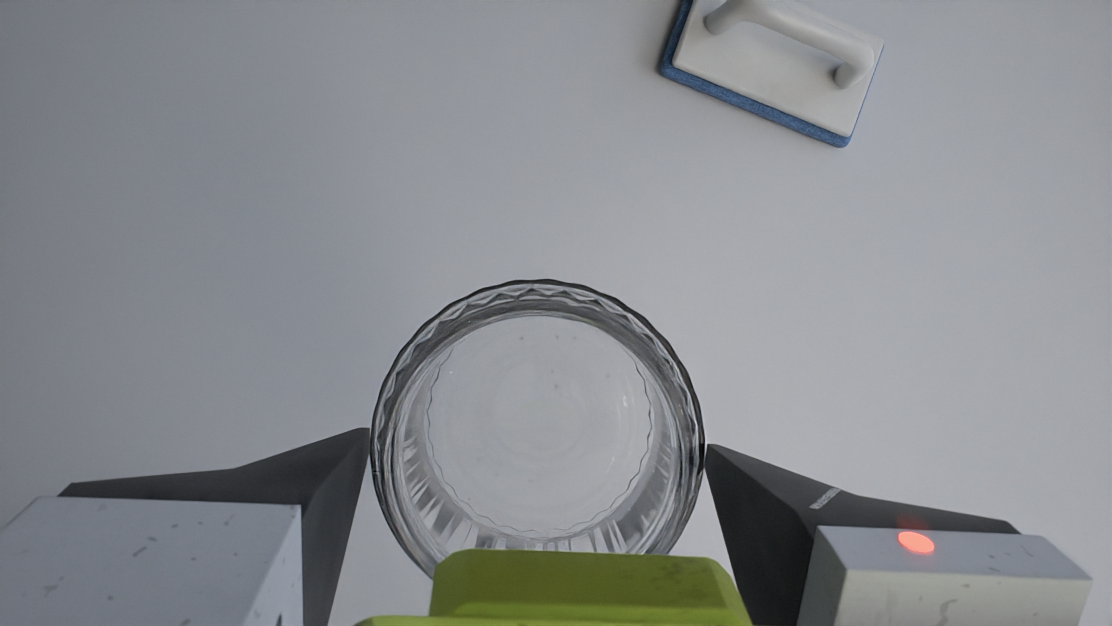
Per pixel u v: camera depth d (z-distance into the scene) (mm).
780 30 395
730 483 164
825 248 454
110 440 410
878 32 455
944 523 130
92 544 103
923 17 458
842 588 112
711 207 445
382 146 423
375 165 423
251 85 415
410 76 424
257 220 416
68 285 406
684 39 425
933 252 462
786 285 452
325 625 139
